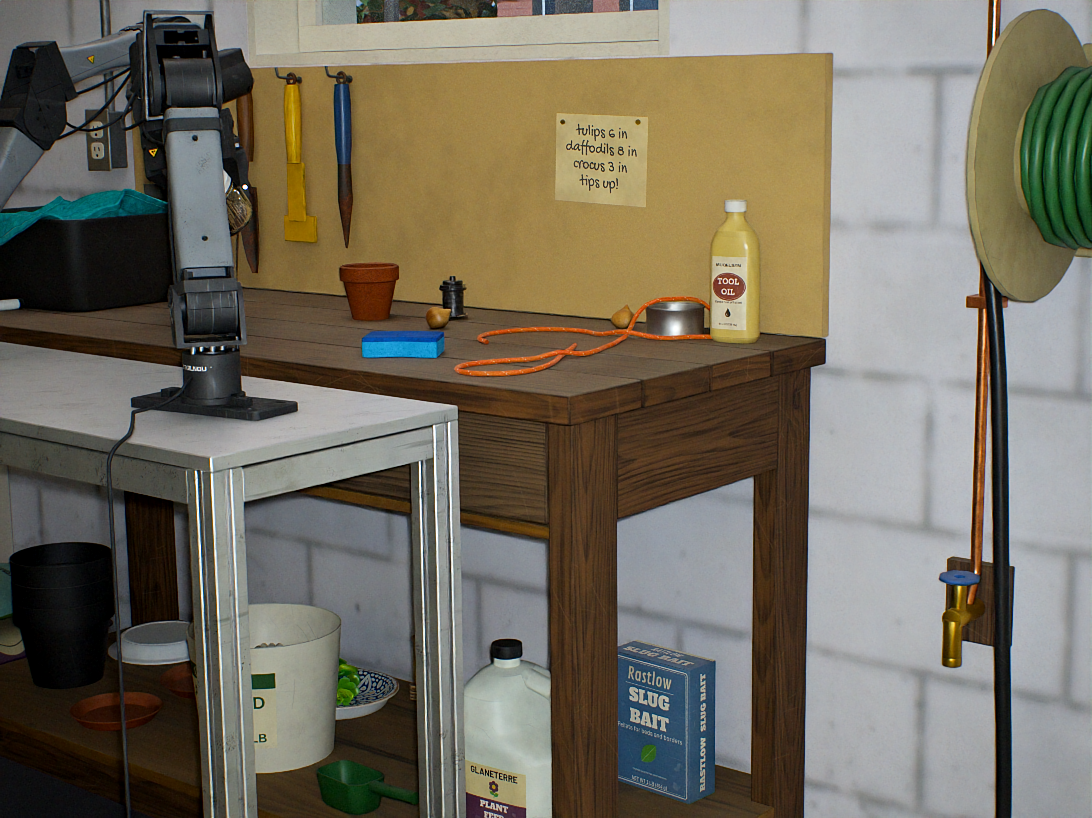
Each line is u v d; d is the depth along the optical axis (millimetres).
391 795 2463
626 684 2583
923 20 2304
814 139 2409
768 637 2481
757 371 2328
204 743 1810
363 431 1892
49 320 2763
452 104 2809
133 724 2855
